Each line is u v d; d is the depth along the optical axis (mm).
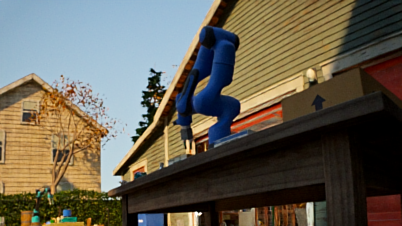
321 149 620
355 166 563
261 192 781
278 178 728
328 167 598
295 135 615
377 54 2510
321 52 3088
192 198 1049
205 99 1348
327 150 598
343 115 512
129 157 7794
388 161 746
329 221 601
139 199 1432
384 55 2493
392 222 2654
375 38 2523
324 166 606
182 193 1103
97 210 8204
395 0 2268
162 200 1235
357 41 2699
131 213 1558
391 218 2663
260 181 779
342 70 2911
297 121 603
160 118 6142
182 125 1728
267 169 757
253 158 798
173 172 1040
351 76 614
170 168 1057
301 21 3267
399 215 2590
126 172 8134
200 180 1006
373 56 2550
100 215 8252
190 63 5258
